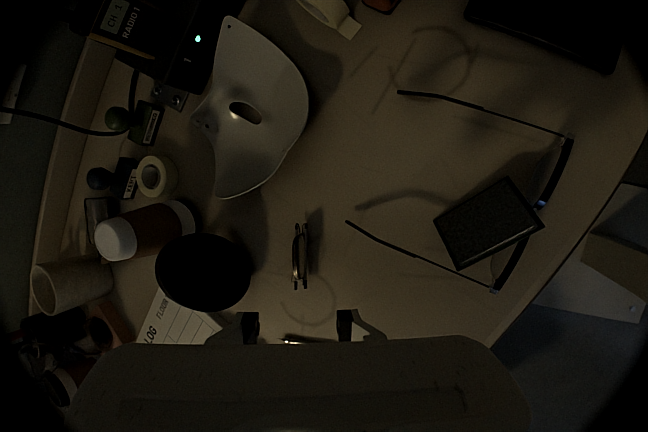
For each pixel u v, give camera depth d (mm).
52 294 405
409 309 301
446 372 134
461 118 265
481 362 137
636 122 217
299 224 329
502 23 237
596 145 231
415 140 281
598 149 231
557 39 224
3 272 412
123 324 446
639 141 218
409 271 296
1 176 348
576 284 871
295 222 331
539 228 212
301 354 147
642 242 790
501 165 259
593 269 850
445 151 273
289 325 348
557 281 890
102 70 391
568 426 917
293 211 330
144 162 368
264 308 357
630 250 621
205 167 361
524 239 221
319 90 305
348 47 290
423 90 273
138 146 394
